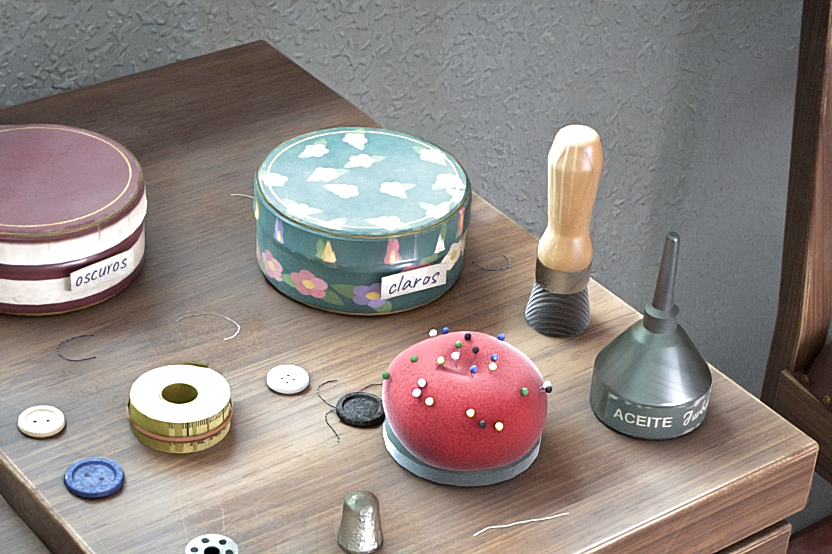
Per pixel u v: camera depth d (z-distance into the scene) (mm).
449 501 824
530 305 924
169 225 973
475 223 995
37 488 811
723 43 1484
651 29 1425
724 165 1565
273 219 909
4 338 890
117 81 1083
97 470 820
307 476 830
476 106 1357
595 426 871
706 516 846
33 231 877
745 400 894
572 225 891
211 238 967
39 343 889
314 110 1073
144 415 829
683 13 1438
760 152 1585
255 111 1068
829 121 1415
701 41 1467
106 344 892
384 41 1273
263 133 1050
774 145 1591
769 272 1684
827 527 1969
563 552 804
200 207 988
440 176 938
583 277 908
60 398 859
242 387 875
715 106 1518
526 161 1419
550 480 839
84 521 797
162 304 920
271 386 873
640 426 859
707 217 1588
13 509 832
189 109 1065
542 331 922
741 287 1670
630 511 827
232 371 883
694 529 845
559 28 1366
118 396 863
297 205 909
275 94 1084
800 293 1489
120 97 1069
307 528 804
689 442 867
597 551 809
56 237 879
